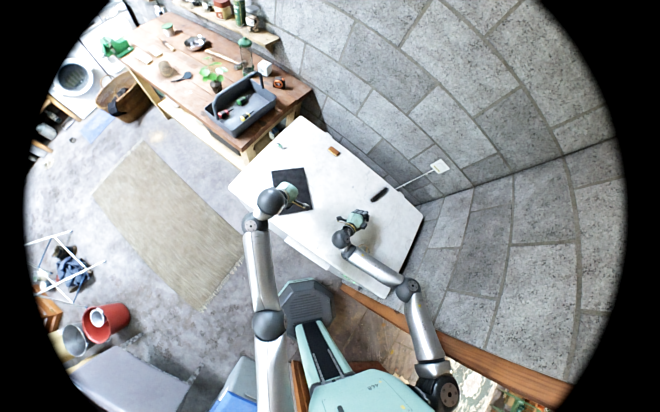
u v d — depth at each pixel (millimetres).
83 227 1009
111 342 912
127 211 1185
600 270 206
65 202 960
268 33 717
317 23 594
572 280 261
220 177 1517
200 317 1235
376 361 1554
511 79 386
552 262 333
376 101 808
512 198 581
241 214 1515
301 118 915
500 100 462
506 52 337
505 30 293
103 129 1189
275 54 845
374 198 919
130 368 683
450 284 644
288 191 531
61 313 763
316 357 794
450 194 1021
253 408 787
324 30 611
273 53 845
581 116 292
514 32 280
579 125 312
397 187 1285
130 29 951
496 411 1969
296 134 886
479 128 599
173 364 1062
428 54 497
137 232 1190
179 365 1077
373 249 881
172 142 1426
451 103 597
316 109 1089
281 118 1019
